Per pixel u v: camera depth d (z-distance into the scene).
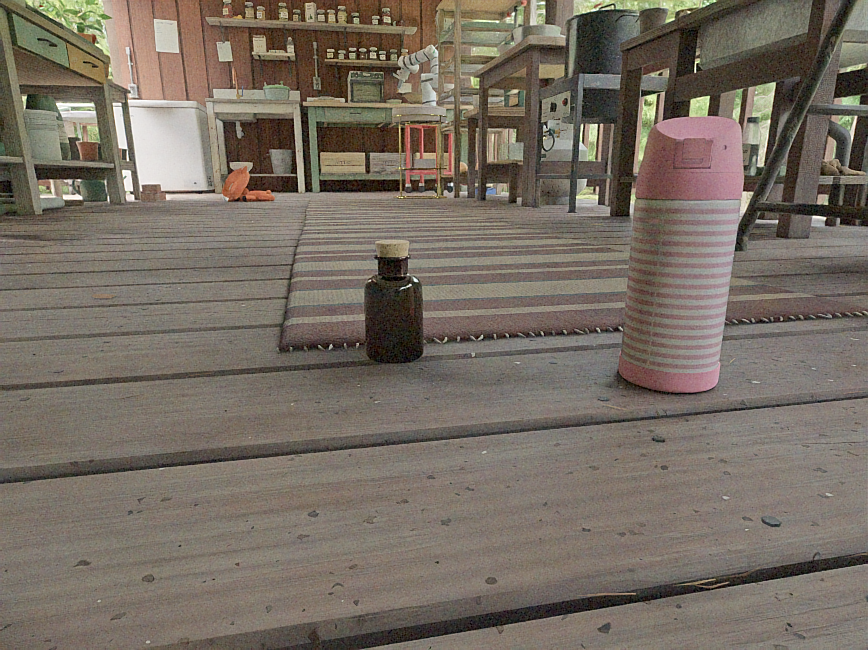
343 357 0.489
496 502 0.271
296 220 2.056
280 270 0.948
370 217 2.093
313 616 0.201
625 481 0.289
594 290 0.736
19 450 0.324
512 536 0.245
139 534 0.248
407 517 0.259
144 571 0.224
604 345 0.524
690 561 0.229
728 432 0.344
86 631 0.195
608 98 2.363
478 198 3.730
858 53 1.471
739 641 0.188
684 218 0.372
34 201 2.422
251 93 5.818
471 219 1.977
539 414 0.370
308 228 1.658
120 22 5.454
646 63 1.920
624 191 2.158
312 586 0.216
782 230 1.396
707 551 0.235
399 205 2.969
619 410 0.376
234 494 0.279
